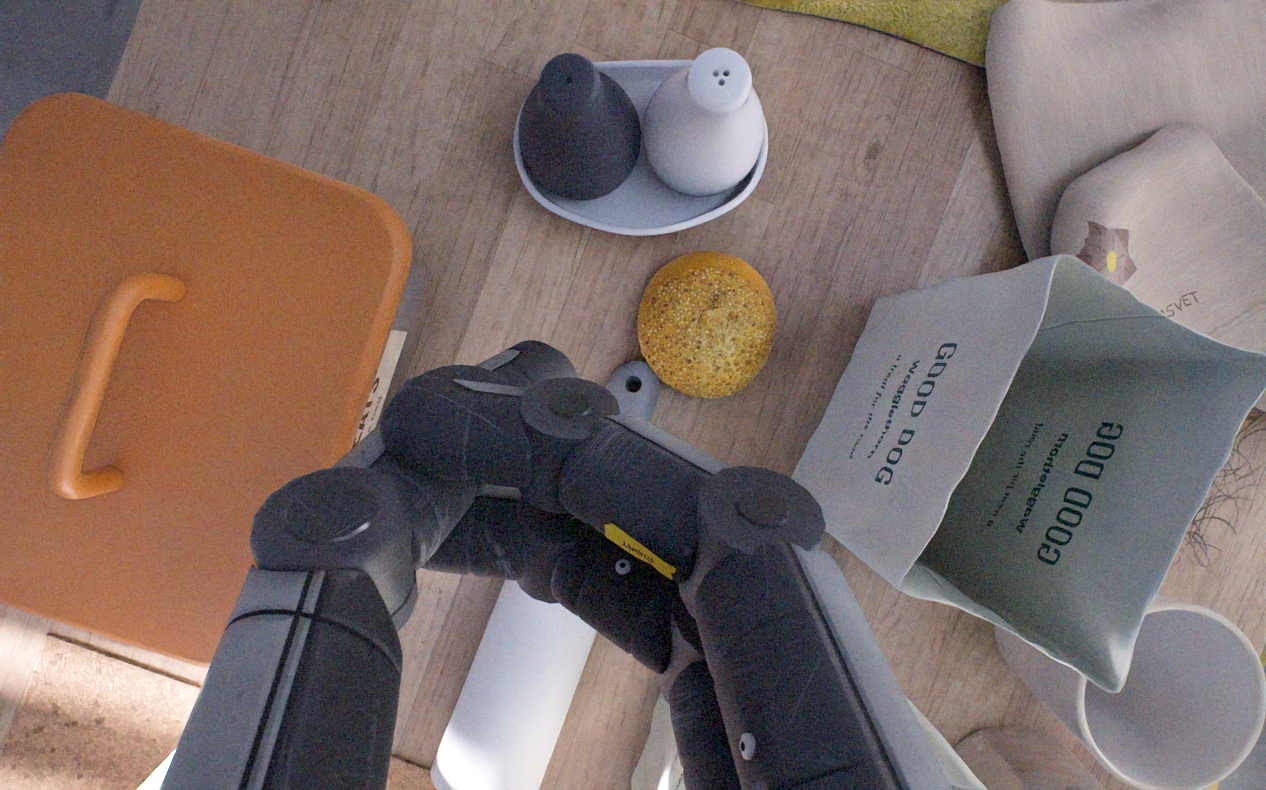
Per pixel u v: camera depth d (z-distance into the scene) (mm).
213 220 264
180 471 266
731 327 323
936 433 238
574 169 307
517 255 356
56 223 263
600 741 362
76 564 265
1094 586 238
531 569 116
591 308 358
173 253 264
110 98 349
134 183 263
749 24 357
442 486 105
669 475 93
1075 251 316
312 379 266
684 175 317
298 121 352
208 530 266
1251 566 369
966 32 355
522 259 356
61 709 352
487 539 113
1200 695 306
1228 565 369
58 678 351
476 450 101
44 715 352
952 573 328
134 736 353
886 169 360
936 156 361
